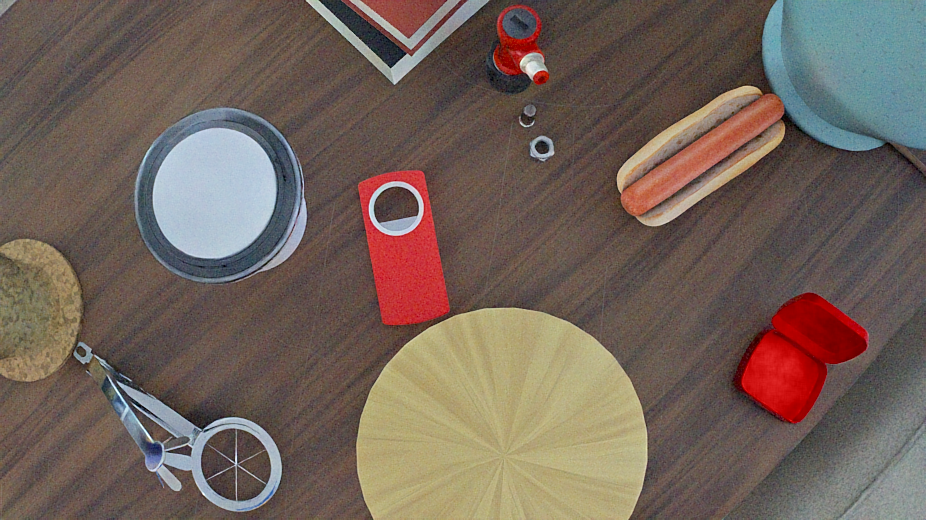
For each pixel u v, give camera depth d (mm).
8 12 511
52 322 486
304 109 503
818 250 495
